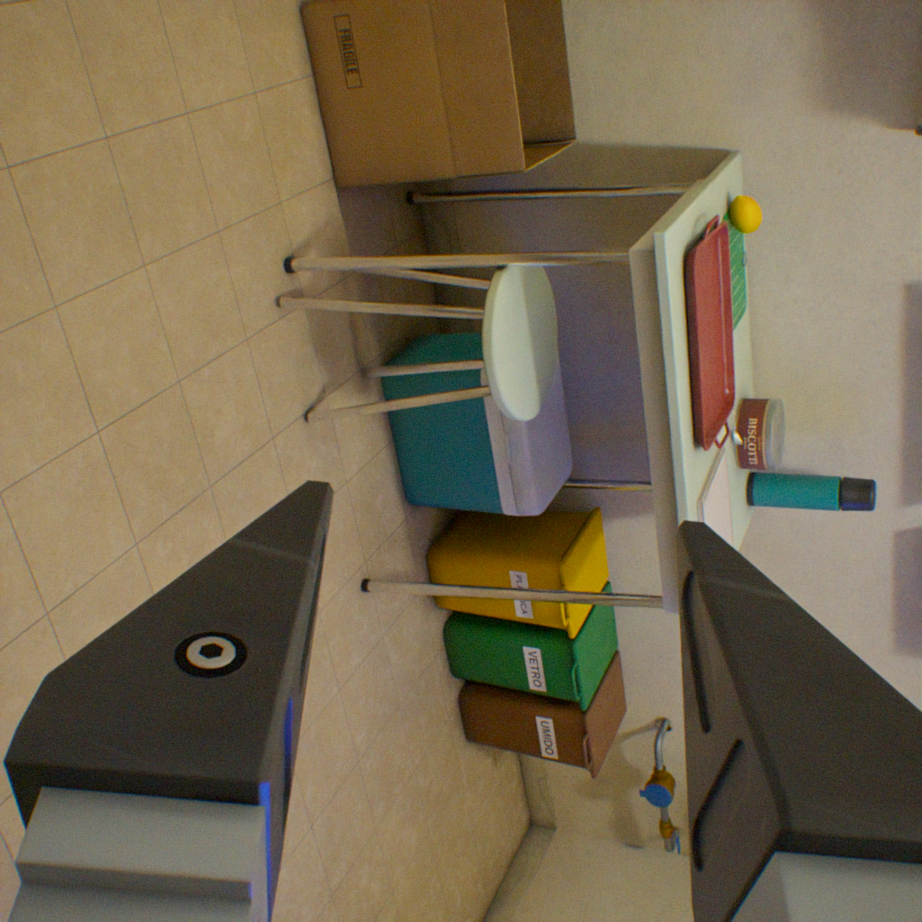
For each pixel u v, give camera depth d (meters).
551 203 2.373
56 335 1.541
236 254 1.901
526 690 2.670
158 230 1.720
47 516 1.542
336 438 2.224
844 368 2.268
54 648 1.565
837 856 0.111
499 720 2.768
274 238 2.000
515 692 2.761
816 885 0.108
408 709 2.566
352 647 2.320
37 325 1.510
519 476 2.330
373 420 2.356
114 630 0.122
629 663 2.882
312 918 2.225
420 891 2.667
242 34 1.889
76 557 1.595
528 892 3.098
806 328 2.262
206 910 0.103
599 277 2.406
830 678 0.131
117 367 1.653
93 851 0.102
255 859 0.104
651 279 1.761
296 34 2.033
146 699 0.112
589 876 3.114
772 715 0.123
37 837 0.103
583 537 2.526
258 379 1.976
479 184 2.424
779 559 2.544
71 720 0.108
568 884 3.101
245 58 1.899
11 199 1.460
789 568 2.544
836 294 2.204
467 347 2.385
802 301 2.240
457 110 1.994
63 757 0.105
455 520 2.730
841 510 2.266
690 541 0.157
